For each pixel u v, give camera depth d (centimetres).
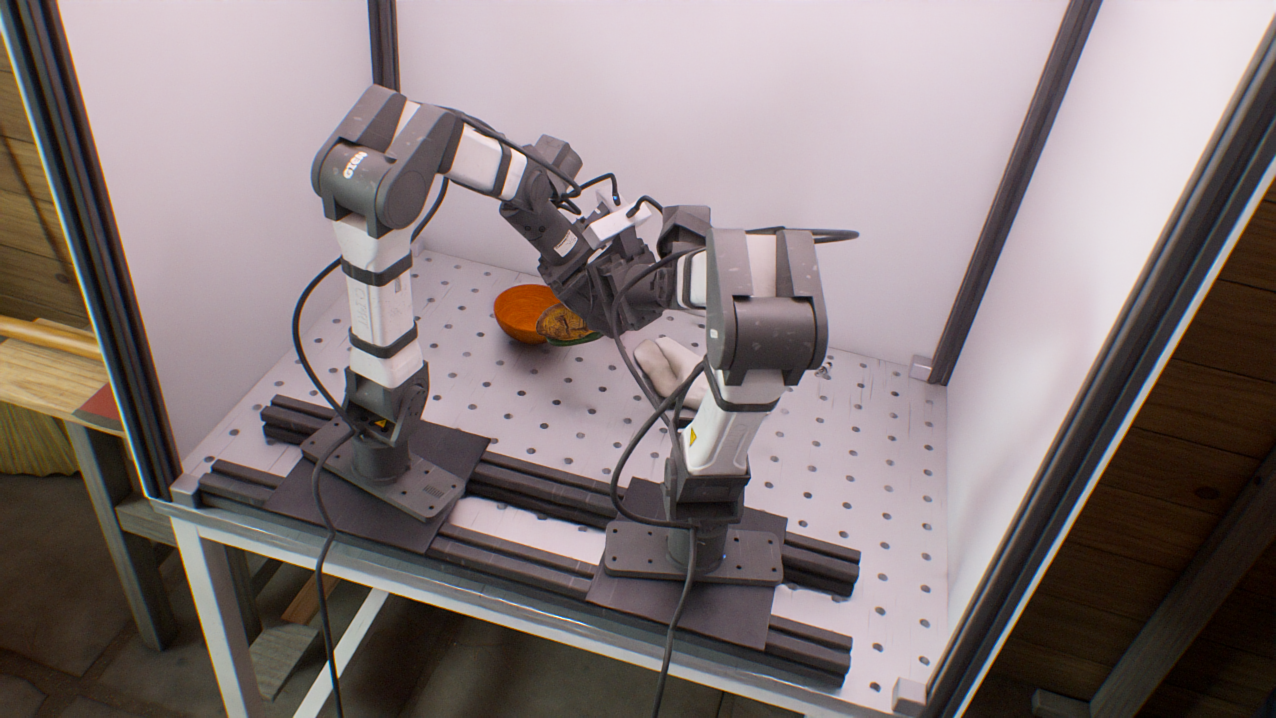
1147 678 190.9
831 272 141.8
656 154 137.7
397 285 96.3
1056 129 115.9
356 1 129.2
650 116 134.5
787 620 102.3
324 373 131.3
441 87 140.1
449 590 106.3
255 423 122.1
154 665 192.6
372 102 90.3
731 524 111.5
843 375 144.4
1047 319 99.3
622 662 205.6
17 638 193.8
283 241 125.8
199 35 99.7
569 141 140.0
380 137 91.3
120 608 201.9
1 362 138.0
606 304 117.0
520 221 116.9
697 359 140.4
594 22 128.6
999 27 116.2
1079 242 94.7
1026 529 80.4
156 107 96.0
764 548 107.9
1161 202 75.3
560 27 130.2
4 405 217.2
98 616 199.8
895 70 122.3
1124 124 89.7
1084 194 97.1
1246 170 59.3
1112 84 96.9
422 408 106.6
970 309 136.2
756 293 83.3
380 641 202.9
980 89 121.0
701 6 123.7
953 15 116.7
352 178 87.0
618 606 100.5
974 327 135.4
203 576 119.6
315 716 165.1
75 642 194.5
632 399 134.4
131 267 98.2
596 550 112.1
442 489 109.4
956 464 125.2
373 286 93.8
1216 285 148.7
